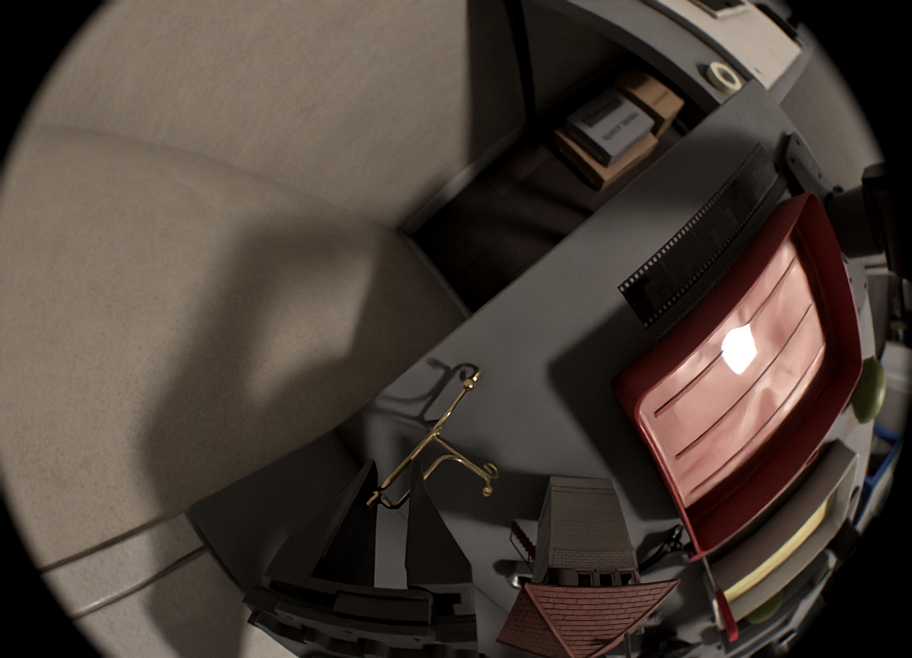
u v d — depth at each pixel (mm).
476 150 887
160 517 78
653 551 144
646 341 147
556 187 936
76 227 74
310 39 251
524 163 965
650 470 148
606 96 631
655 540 144
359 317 447
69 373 56
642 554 148
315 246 473
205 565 80
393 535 200
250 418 192
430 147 741
